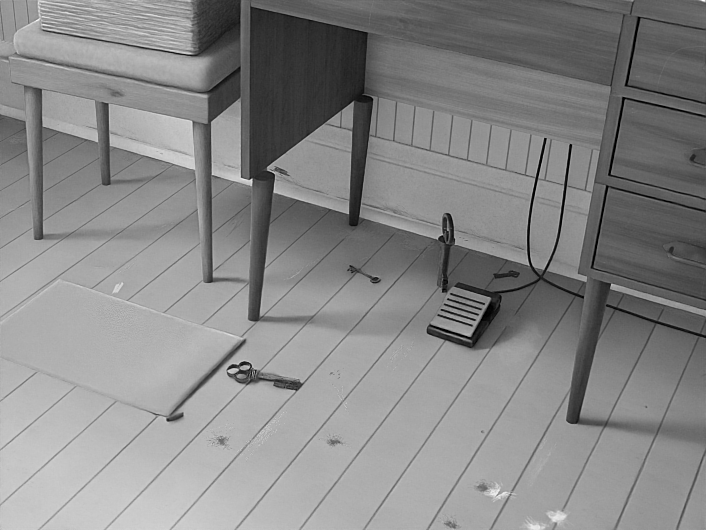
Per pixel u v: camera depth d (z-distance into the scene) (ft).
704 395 6.717
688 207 5.472
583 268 5.871
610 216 5.673
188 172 8.787
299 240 8.001
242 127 6.447
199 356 6.735
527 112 7.266
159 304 7.242
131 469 5.940
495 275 7.699
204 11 6.797
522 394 6.639
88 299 7.245
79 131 9.207
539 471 6.082
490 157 7.743
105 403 6.384
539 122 7.260
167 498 5.772
